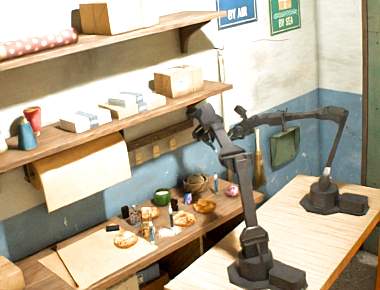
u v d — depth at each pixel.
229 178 2.643
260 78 2.729
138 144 2.261
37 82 1.928
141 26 1.914
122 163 2.001
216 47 2.484
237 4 2.521
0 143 1.723
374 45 2.718
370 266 2.988
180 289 1.789
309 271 1.783
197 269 1.892
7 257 1.970
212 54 2.475
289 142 2.941
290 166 3.044
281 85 2.854
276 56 2.784
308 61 2.981
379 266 2.347
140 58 2.210
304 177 2.503
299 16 2.852
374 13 2.662
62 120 1.894
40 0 1.876
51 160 1.833
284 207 2.249
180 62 2.356
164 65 2.299
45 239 2.066
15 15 1.826
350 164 3.059
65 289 1.776
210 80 2.496
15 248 1.986
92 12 1.870
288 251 1.922
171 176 2.443
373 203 2.166
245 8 2.562
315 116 2.098
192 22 2.018
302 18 2.878
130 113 1.958
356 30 2.776
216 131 1.942
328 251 1.881
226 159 1.783
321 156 3.222
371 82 2.798
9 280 1.758
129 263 1.888
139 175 2.318
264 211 2.239
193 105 2.380
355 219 2.066
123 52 2.149
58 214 2.085
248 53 2.636
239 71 2.615
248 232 1.764
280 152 2.902
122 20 1.849
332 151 2.117
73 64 2.011
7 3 1.799
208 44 2.447
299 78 2.951
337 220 2.081
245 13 2.568
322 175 2.141
